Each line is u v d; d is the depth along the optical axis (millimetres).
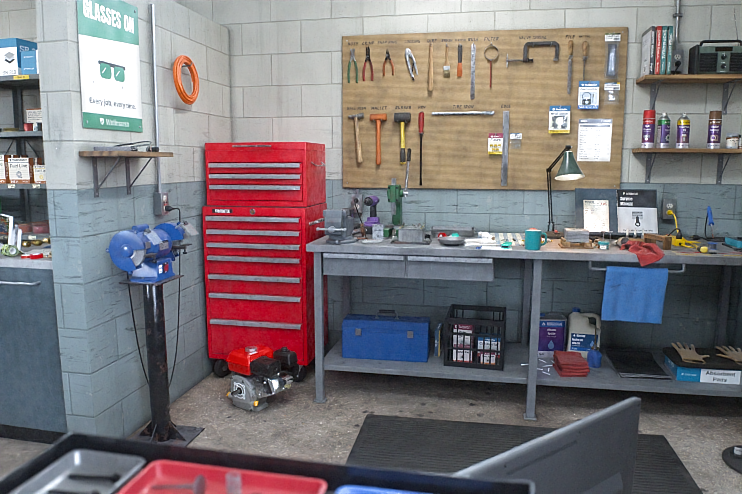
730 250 2856
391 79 3553
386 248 2965
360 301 3821
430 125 3548
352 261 3048
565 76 3352
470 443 2718
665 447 2660
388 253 2967
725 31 3162
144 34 2801
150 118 2885
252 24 3693
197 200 3397
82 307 2448
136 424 2841
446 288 3695
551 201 3395
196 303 3423
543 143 3432
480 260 2888
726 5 3142
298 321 3374
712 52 3053
